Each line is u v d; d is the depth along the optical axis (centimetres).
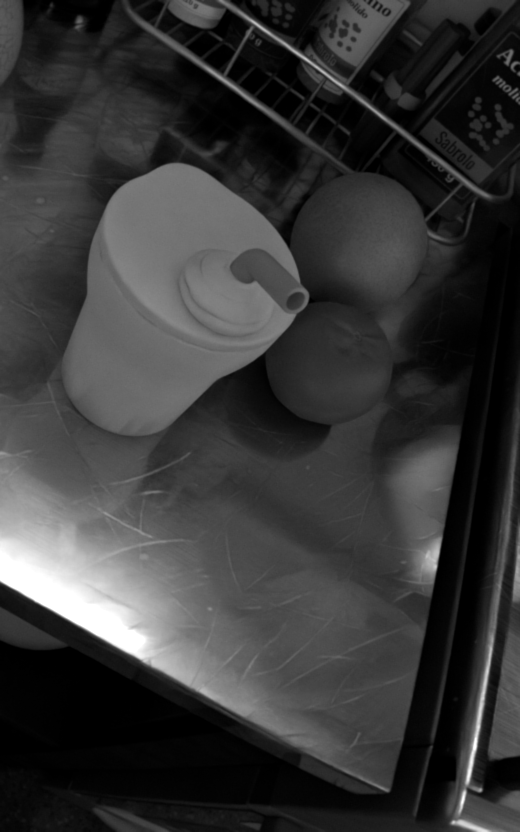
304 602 28.4
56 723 59.1
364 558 31.1
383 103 40.9
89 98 37.3
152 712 63.2
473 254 50.2
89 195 33.7
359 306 35.1
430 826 25.2
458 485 39.5
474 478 38.5
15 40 29.7
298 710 25.9
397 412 37.2
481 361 46.7
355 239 32.4
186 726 45.4
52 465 25.8
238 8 36.4
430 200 43.2
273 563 28.6
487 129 38.4
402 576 31.7
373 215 32.3
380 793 26.4
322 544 30.3
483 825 24.5
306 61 37.4
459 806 24.5
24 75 35.7
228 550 27.8
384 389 31.3
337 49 40.6
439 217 44.3
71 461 26.3
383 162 43.3
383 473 34.4
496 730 27.8
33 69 36.3
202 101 42.6
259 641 26.5
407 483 34.9
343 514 31.8
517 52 34.6
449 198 42.6
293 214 41.4
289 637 27.2
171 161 38.1
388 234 32.6
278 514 29.9
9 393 26.4
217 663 25.2
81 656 63.1
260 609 27.2
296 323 30.6
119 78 39.6
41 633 54.1
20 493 24.7
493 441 38.8
